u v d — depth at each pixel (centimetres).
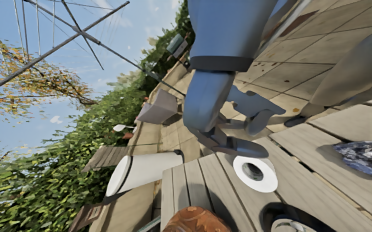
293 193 10.3
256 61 110.1
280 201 10.7
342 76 19.0
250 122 8.3
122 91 275.0
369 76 16.6
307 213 9.0
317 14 86.6
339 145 9.4
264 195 11.7
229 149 8.0
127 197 93.8
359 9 65.4
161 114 128.0
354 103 45.6
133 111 243.1
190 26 245.4
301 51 78.3
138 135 160.3
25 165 87.6
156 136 187.4
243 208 12.6
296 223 8.3
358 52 15.5
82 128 143.6
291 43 89.4
